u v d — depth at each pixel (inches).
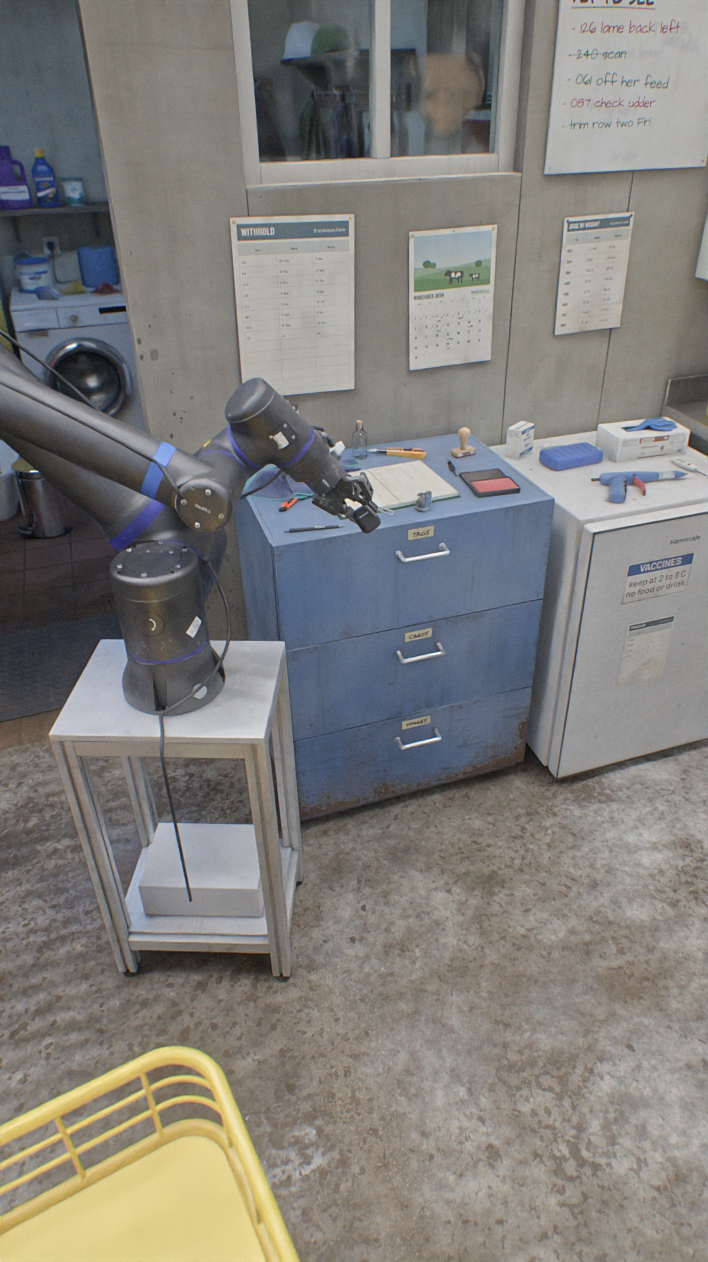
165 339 77.38
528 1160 61.85
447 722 88.08
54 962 76.61
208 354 79.38
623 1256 56.69
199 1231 40.27
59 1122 38.81
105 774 97.66
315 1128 64.00
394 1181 60.81
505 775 96.44
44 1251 39.68
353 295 80.76
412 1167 61.58
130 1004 72.96
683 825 89.51
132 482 54.05
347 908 81.14
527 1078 66.96
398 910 80.84
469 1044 69.42
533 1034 70.06
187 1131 43.90
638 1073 67.16
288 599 73.38
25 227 174.62
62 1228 40.47
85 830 64.71
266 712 60.86
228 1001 73.05
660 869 84.55
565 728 89.44
